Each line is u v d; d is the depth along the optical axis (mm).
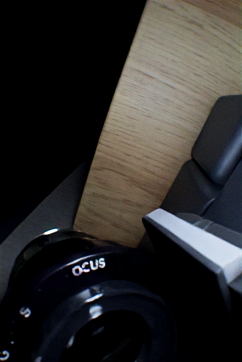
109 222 221
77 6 801
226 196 85
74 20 832
